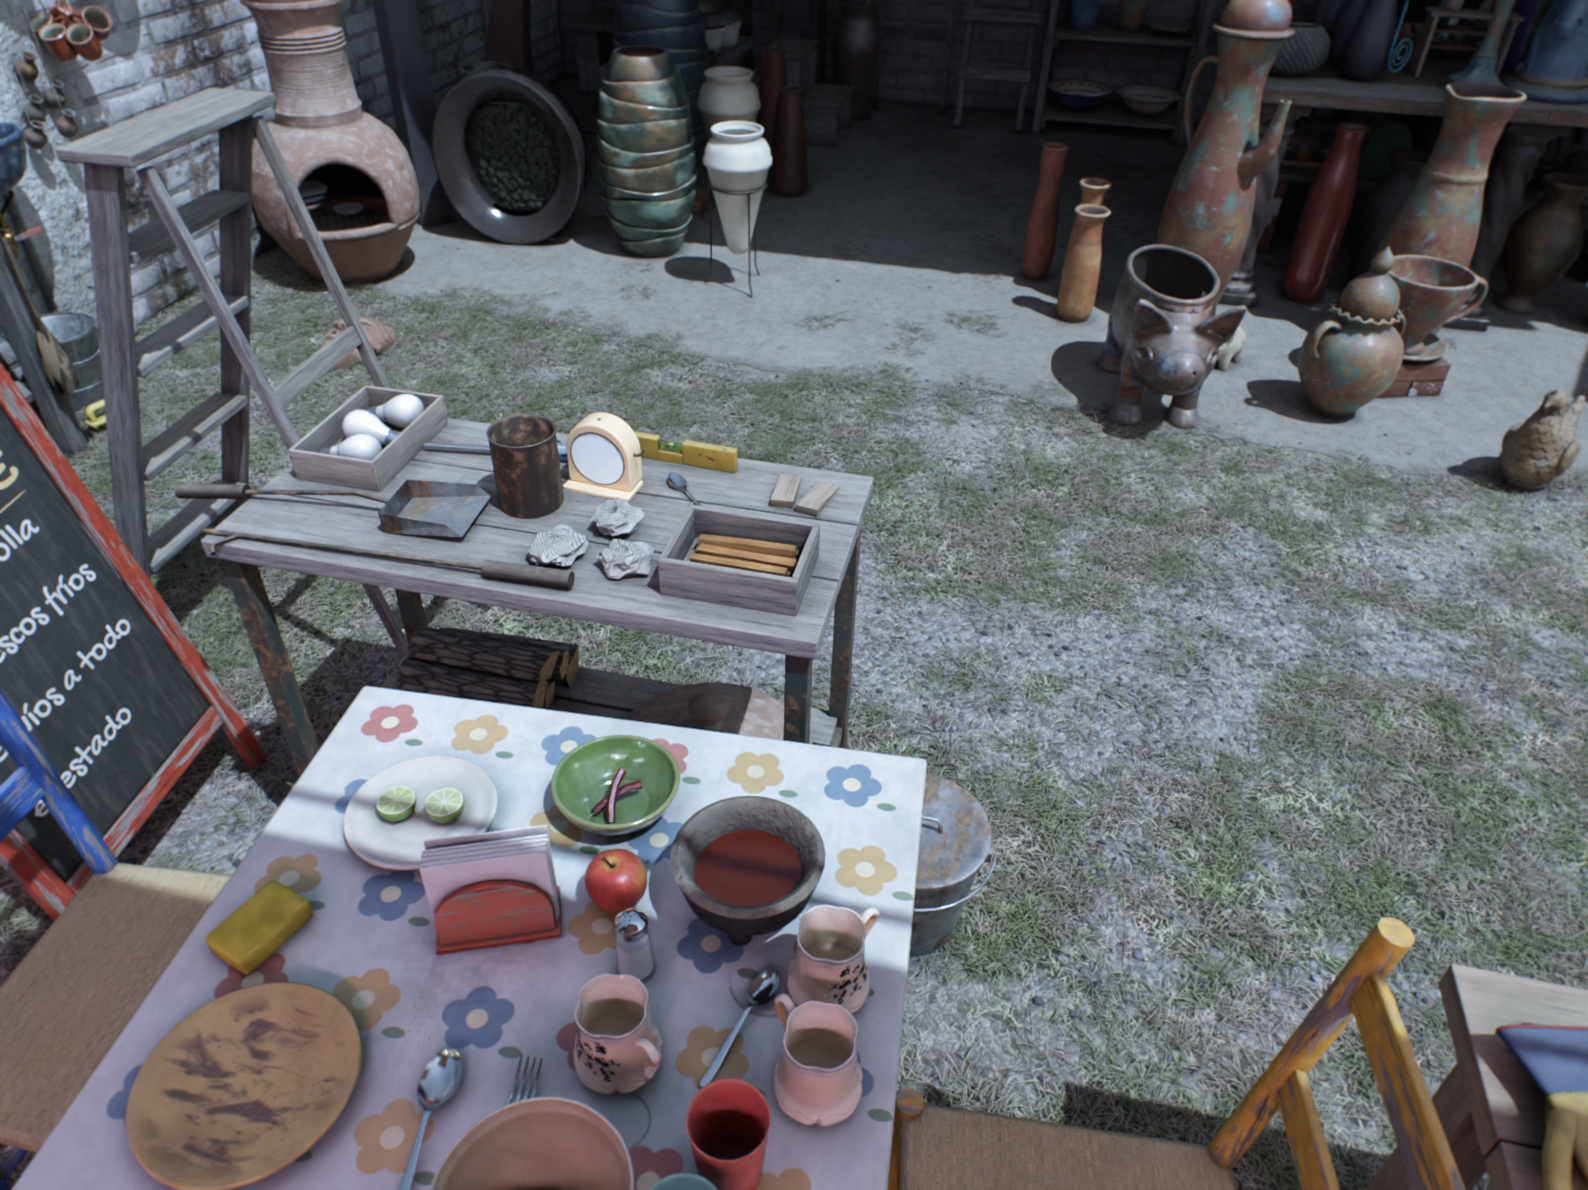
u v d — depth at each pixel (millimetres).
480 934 1167
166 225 1936
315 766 1375
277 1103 1030
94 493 3168
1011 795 2334
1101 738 2476
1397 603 2890
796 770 1385
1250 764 2420
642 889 1192
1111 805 2314
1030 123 6507
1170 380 3338
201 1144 995
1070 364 3972
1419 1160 946
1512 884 2167
